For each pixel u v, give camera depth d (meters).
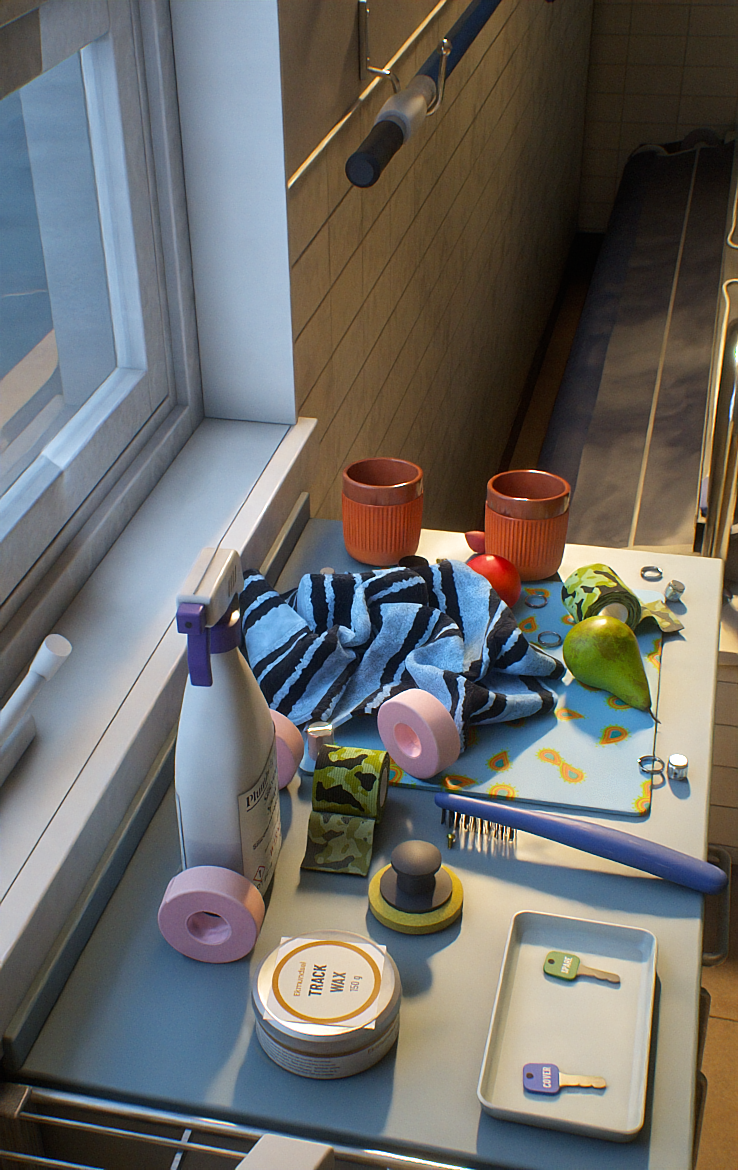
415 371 2.228
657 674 1.311
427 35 2.022
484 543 1.476
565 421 2.848
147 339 1.442
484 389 2.984
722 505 2.191
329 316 1.667
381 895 1.076
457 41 1.846
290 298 1.494
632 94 4.329
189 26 1.373
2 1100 0.952
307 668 1.265
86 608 1.284
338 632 1.293
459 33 1.871
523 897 1.093
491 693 1.225
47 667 1.094
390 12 1.810
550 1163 0.908
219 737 1.003
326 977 0.981
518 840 1.143
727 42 4.201
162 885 1.110
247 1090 0.956
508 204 3.009
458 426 2.702
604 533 2.475
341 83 1.620
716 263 3.343
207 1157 0.999
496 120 2.718
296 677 1.265
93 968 1.044
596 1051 0.972
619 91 4.332
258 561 1.415
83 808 1.066
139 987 1.028
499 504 1.404
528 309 3.576
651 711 1.257
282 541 1.466
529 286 3.540
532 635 1.365
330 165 1.598
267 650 1.296
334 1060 0.950
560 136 3.812
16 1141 0.955
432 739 1.158
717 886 1.084
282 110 1.395
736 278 3.215
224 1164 0.999
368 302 1.854
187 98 1.409
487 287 2.857
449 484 2.676
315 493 1.697
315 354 1.625
